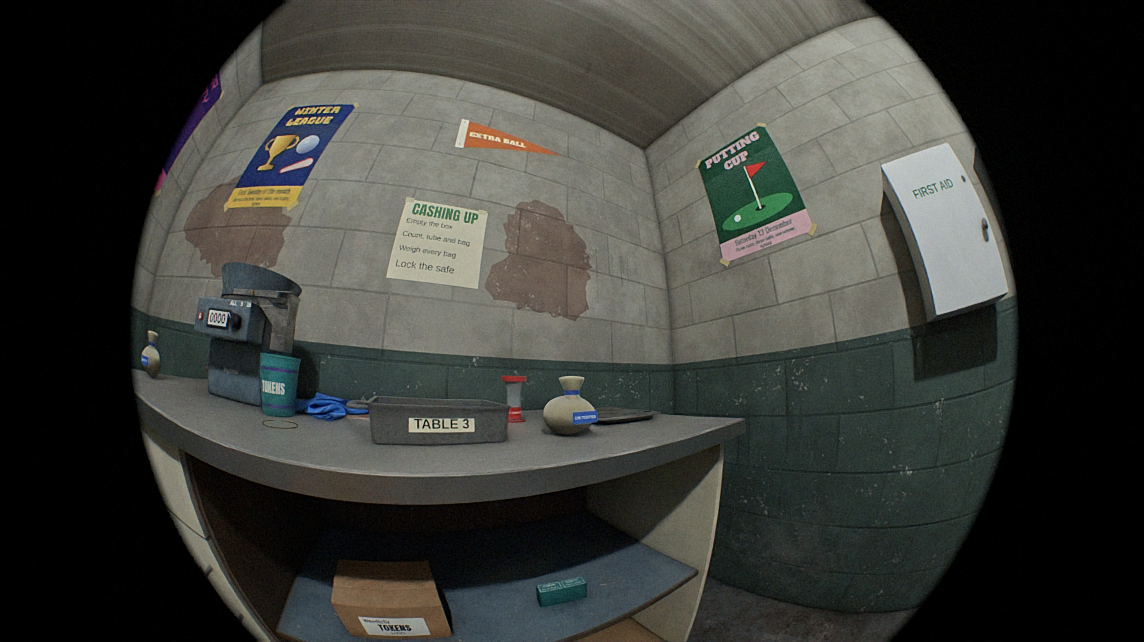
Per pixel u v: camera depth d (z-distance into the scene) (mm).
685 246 1221
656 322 1231
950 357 215
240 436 121
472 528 678
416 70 771
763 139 795
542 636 272
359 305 643
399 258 722
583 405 430
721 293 1039
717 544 837
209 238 277
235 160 295
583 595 398
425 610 232
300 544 269
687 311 1195
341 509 486
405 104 757
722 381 1000
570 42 760
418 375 709
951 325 215
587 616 334
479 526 690
